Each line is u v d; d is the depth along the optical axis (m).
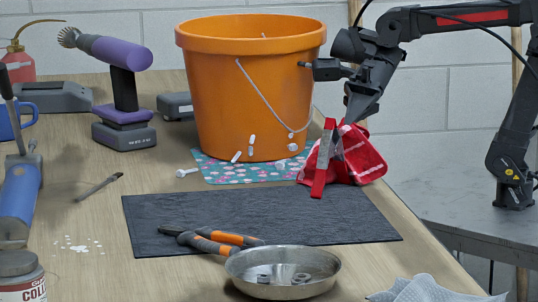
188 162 2.189
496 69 3.203
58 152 2.260
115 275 1.674
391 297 1.522
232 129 2.143
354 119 2.018
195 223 1.865
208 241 1.724
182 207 1.938
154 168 2.156
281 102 2.124
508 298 3.482
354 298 1.588
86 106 2.535
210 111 2.148
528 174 2.121
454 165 2.384
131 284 1.643
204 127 2.181
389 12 2.048
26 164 2.017
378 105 2.058
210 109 2.145
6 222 1.753
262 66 2.078
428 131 3.240
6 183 1.933
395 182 3.282
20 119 2.351
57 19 2.964
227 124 2.141
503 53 3.189
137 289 1.626
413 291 1.513
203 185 2.057
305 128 2.204
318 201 1.958
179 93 2.487
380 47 2.091
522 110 2.054
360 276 1.661
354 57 2.100
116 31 3.000
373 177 2.041
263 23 2.286
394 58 2.086
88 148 2.284
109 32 2.998
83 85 2.787
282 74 2.097
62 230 1.851
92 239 1.812
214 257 1.736
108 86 2.774
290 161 2.182
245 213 1.906
